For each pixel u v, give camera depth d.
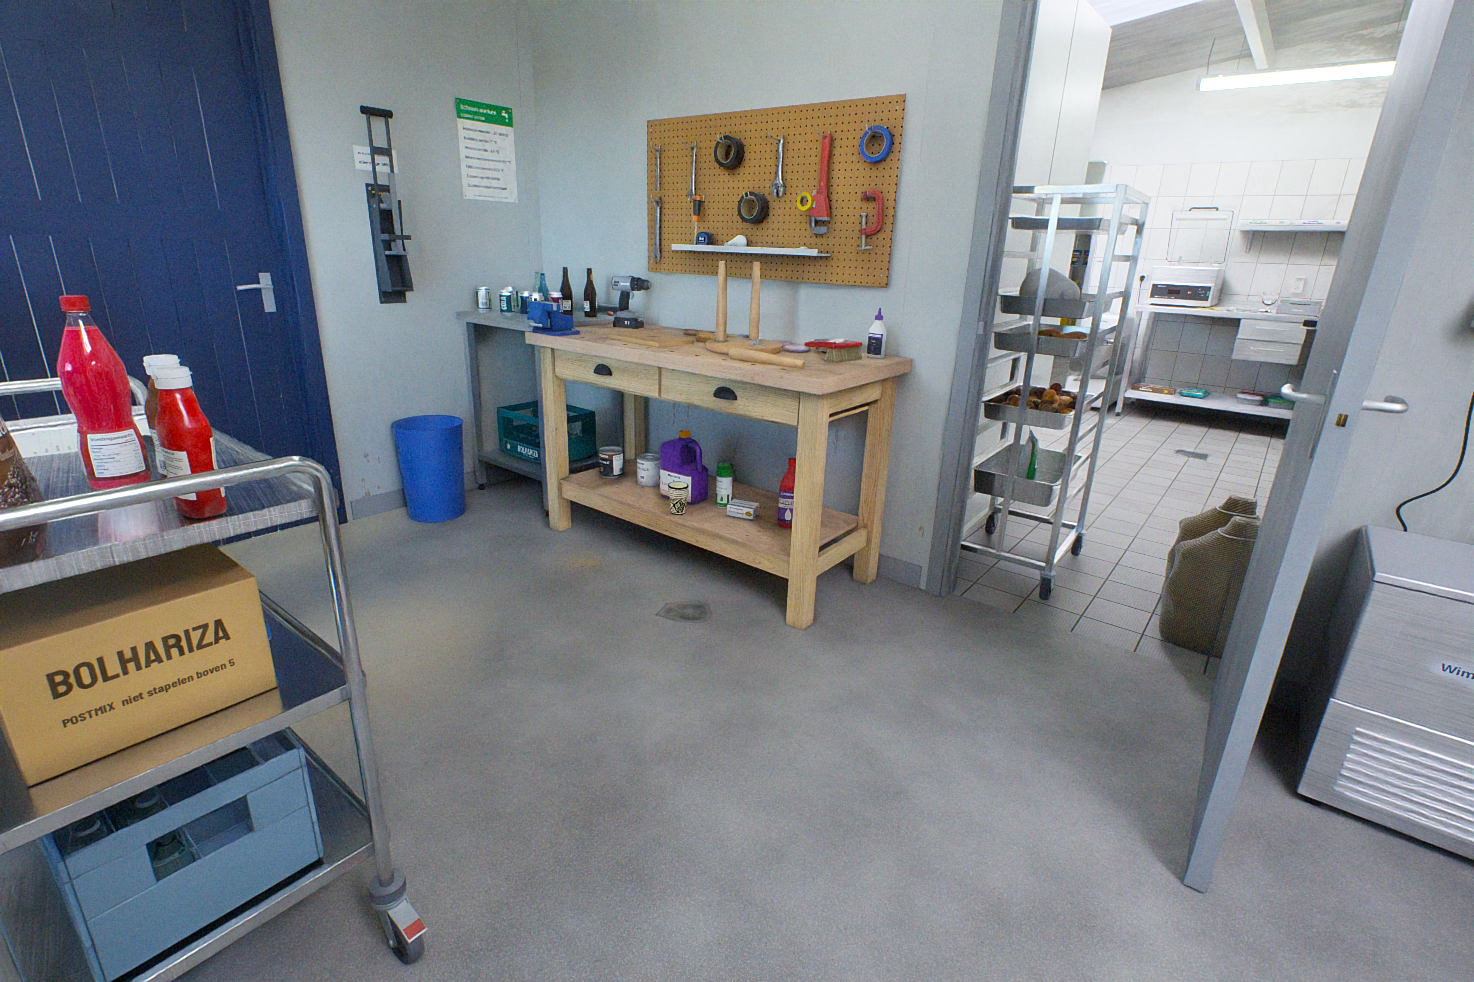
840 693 2.099
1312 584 1.990
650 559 2.940
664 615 2.502
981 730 1.958
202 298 2.672
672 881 1.461
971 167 2.293
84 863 0.949
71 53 2.262
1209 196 5.746
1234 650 1.762
